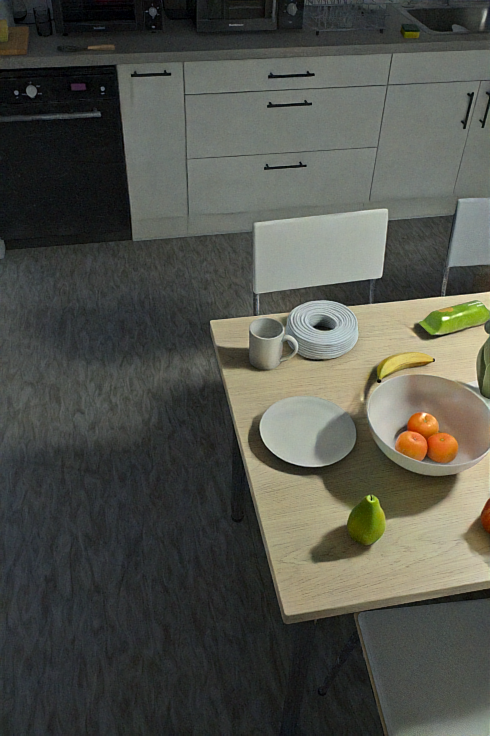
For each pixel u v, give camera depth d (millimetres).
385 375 1531
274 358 1550
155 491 2223
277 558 1201
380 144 3217
